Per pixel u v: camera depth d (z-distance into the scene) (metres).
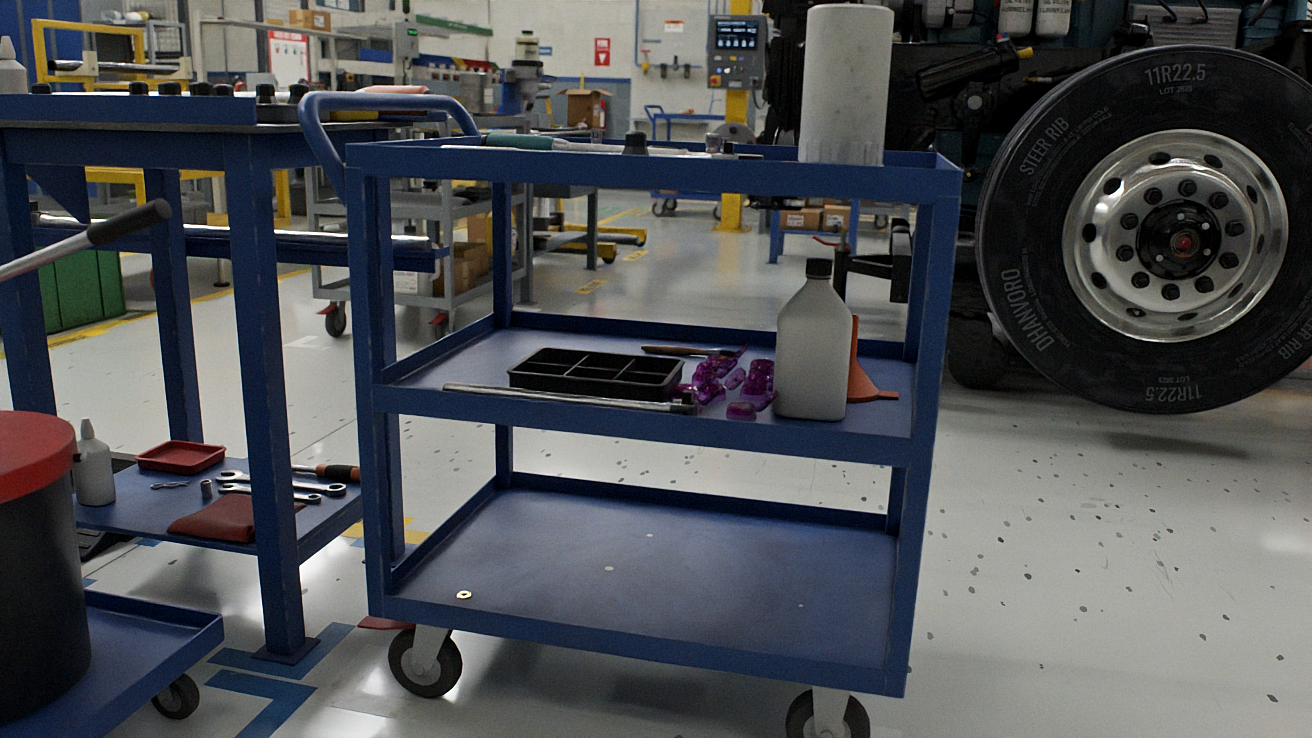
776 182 1.180
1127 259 2.583
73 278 3.860
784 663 1.340
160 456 1.988
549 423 1.330
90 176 4.229
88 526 1.679
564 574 1.615
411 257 1.890
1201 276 2.598
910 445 1.223
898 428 1.353
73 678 1.325
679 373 1.522
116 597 1.520
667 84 10.450
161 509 1.746
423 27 7.866
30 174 1.788
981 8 3.452
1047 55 3.240
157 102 1.399
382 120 1.768
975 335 3.353
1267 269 2.617
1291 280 2.584
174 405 2.034
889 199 1.155
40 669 1.265
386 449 1.941
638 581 1.600
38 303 1.632
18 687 1.242
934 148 3.794
